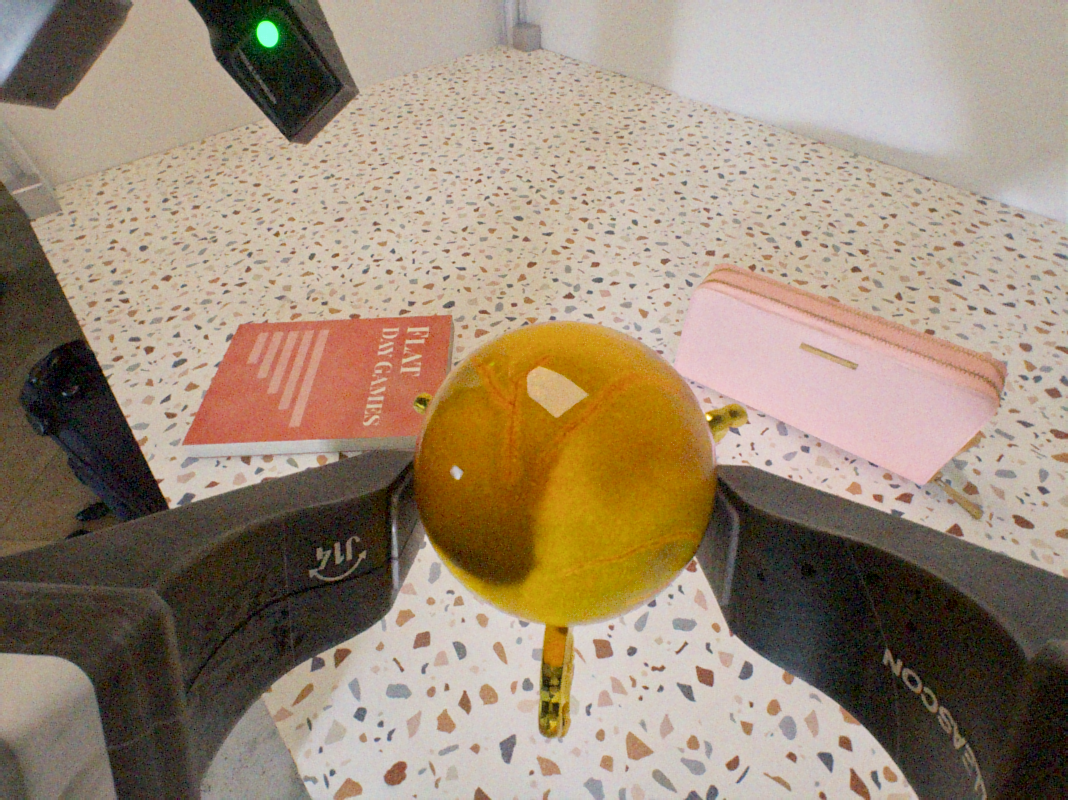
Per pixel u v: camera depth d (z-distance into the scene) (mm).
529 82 913
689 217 625
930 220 604
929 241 578
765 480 88
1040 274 536
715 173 690
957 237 581
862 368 348
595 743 291
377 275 573
